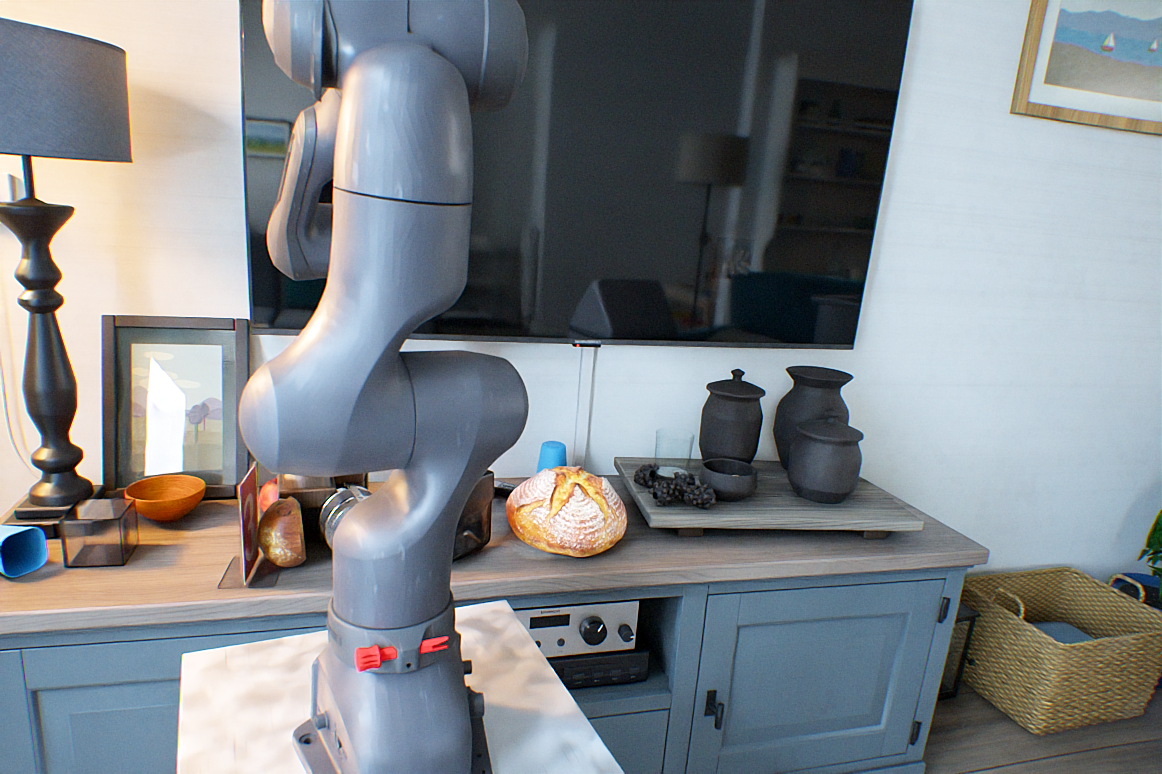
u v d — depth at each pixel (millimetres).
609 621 1299
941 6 1584
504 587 1151
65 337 1311
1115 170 1823
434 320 1413
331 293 611
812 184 1548
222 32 1251
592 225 1446
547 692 839
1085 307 1914
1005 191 1753
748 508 1385
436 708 678
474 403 668
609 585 1203
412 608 690
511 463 1604
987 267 1798
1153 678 1834
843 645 1404
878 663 1441
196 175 1299
